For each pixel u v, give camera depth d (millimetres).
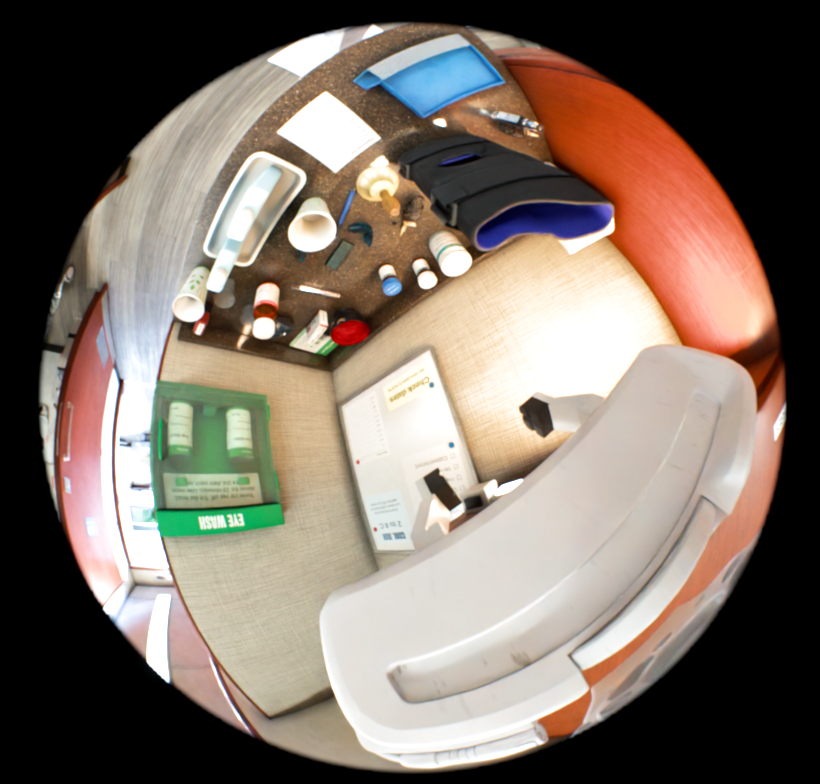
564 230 181
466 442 501
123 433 1746
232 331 533
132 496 1751
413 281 612
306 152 209
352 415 723
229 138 297
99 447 510
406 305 630
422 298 610
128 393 1276
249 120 263
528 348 446
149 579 577
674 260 149
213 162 370
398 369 631
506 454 452
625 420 60
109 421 782
